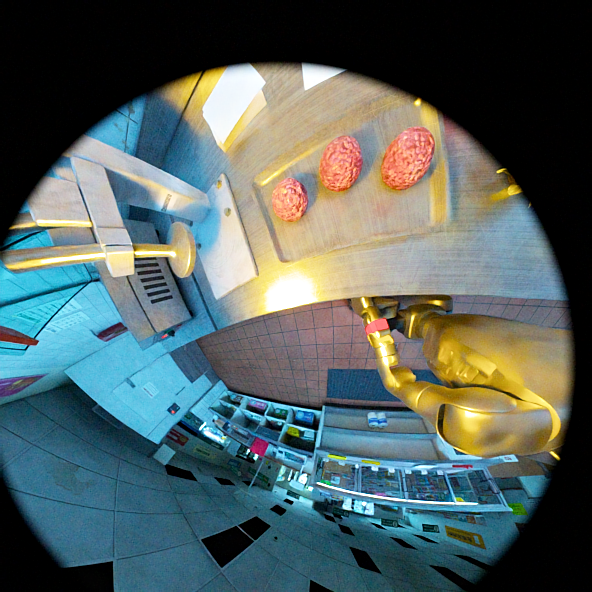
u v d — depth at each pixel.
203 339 2.139
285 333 1.273
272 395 2.297
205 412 2.508
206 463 3.792
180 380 1.994
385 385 0.215
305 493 5.752
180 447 3.098
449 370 0.091
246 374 2.208
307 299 0.215
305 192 0.071
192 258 0.123
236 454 4.979
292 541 1.090
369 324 0.240
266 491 4.261
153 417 1.400
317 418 1.953
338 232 0.111
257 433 1.814
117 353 0.966
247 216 0.135
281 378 1.815
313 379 1.533
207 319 0.386
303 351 1.322
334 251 0.137
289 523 1.833
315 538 1.275
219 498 1.854
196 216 0.122
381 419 1.101
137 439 1.562
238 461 5.911
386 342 0.208
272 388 2.121
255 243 0.172
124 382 1.026
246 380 2.368
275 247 0.154
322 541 1.164
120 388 0.961
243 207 0.122
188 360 2.176
